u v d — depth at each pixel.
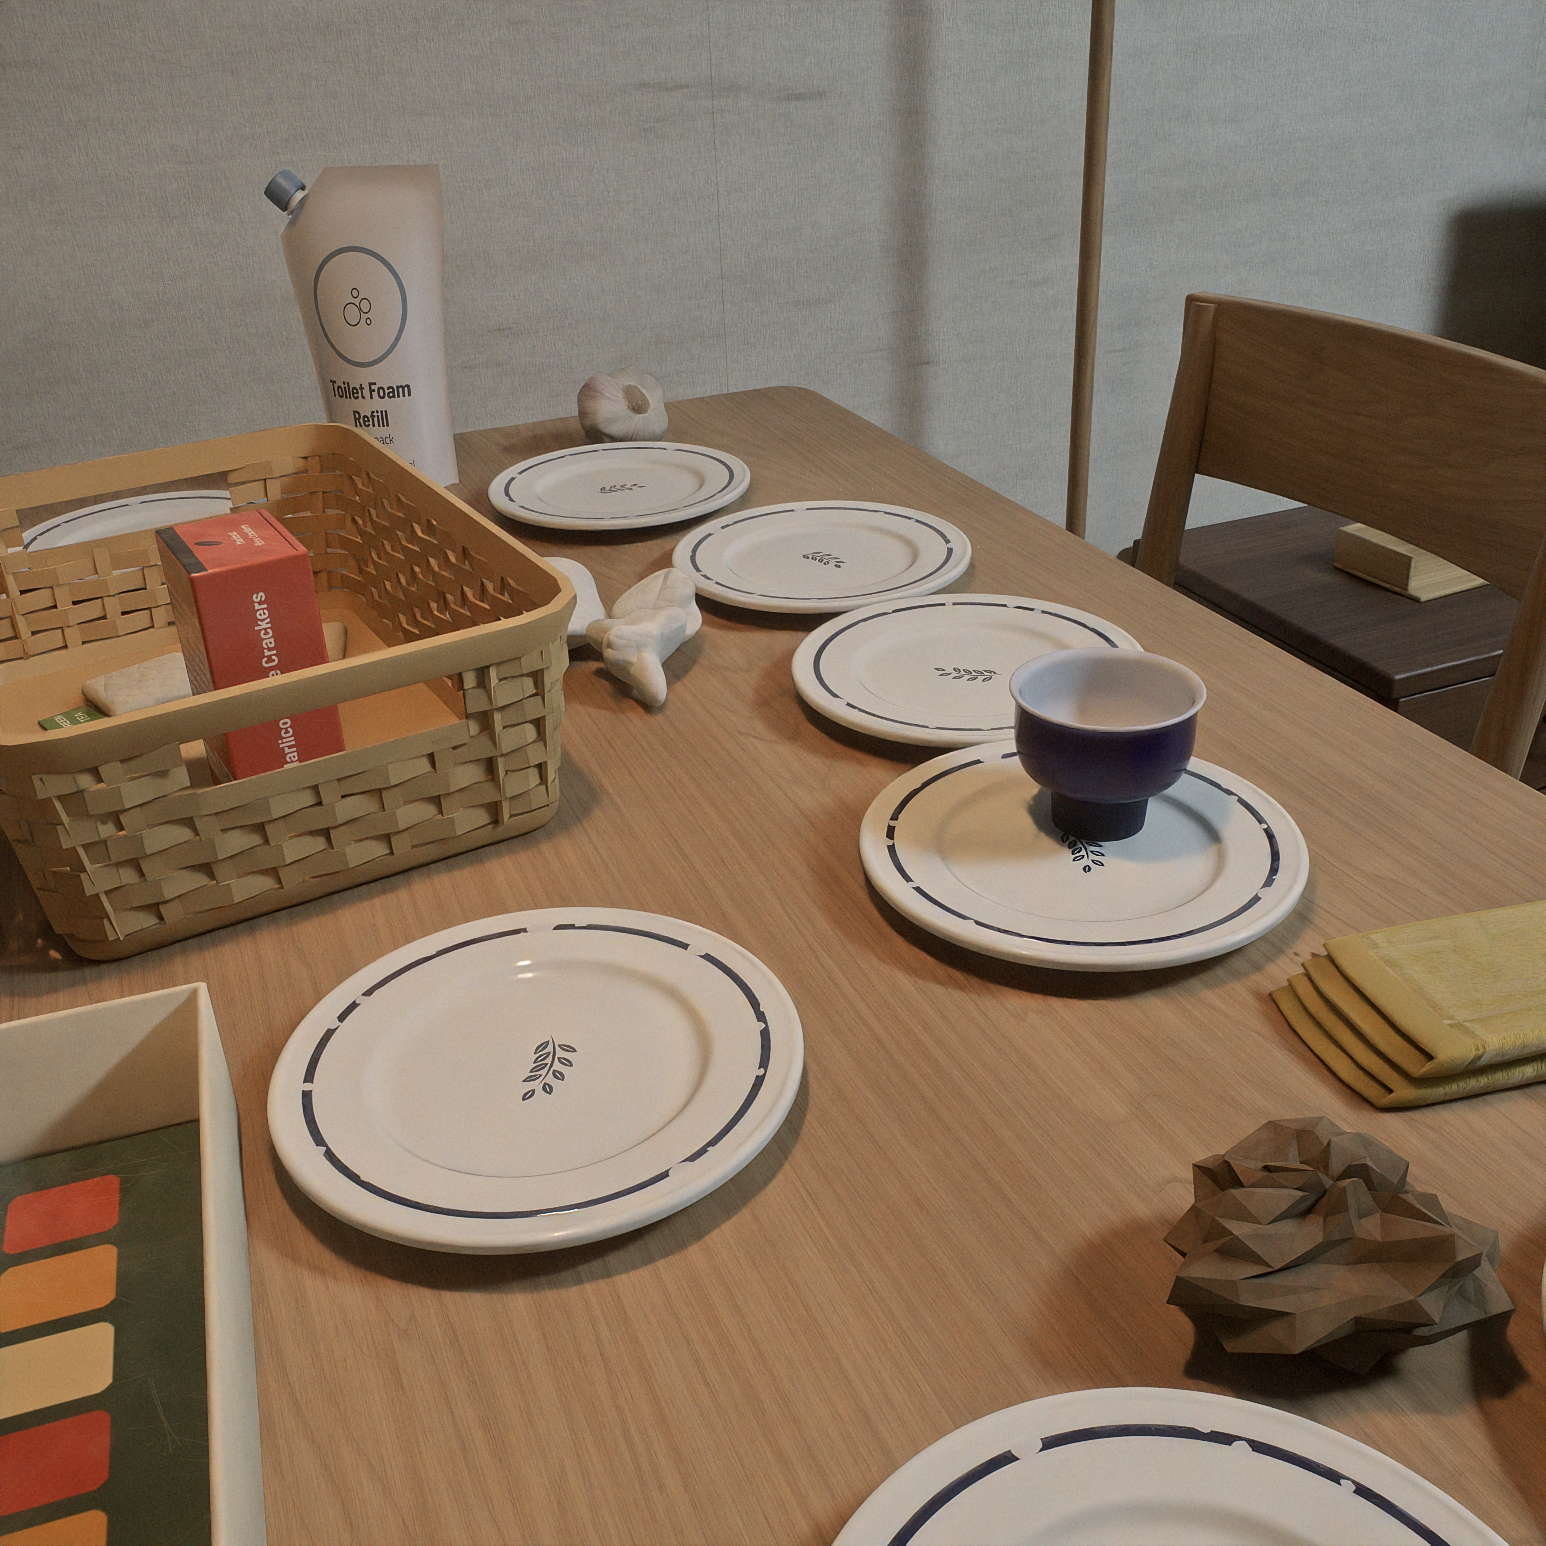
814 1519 0.365
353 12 1.226
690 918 0.587
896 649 0.771
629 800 0.668
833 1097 0.495
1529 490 0.963
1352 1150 0.403
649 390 1.100
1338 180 1.634
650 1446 0.384
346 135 1.261
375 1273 0.437
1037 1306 0.417
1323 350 1.108
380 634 0.825
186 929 0.582
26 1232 0.447
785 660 0.787
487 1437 0.388
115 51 1.177
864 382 1.526
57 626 0.801
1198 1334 0.407
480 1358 0.410
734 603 0.820
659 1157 0.454
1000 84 1.451
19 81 1.162
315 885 0.601
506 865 0.626
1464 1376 0.392
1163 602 0.832
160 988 0.562
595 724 0.733
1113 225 1.557
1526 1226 0.435
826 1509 0.367
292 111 1.239
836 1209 0.452
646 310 1.414
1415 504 1.068
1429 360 1.030
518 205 1.334
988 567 0.887
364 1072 0.495
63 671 0.805
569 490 1.008
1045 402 1.613
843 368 1.512
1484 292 1.771
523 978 0.541
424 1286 0.433
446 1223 0.432
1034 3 1.430
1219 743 0.691
